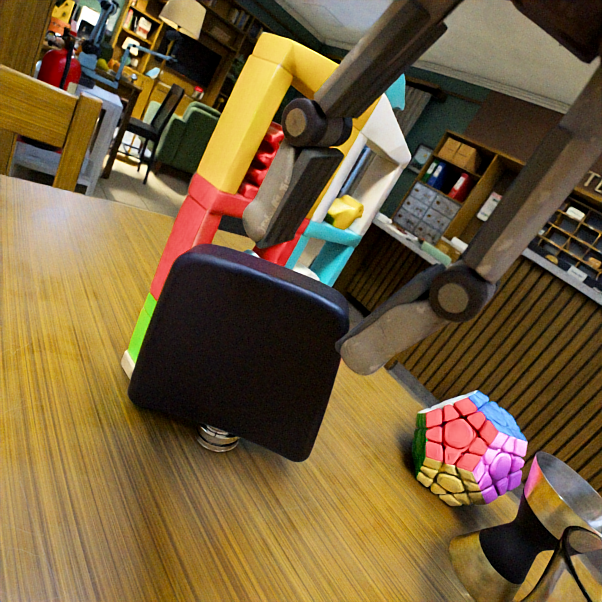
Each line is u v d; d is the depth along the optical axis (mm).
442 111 4649
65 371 172
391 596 157
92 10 4005
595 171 3422
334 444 236
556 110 3682
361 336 95
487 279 72
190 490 155
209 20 5005
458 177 4440
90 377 178
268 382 159
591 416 1570
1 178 296
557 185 56
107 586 108
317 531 170
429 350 2165
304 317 145
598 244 3358
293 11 5585
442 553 196
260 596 130
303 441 163
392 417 305
